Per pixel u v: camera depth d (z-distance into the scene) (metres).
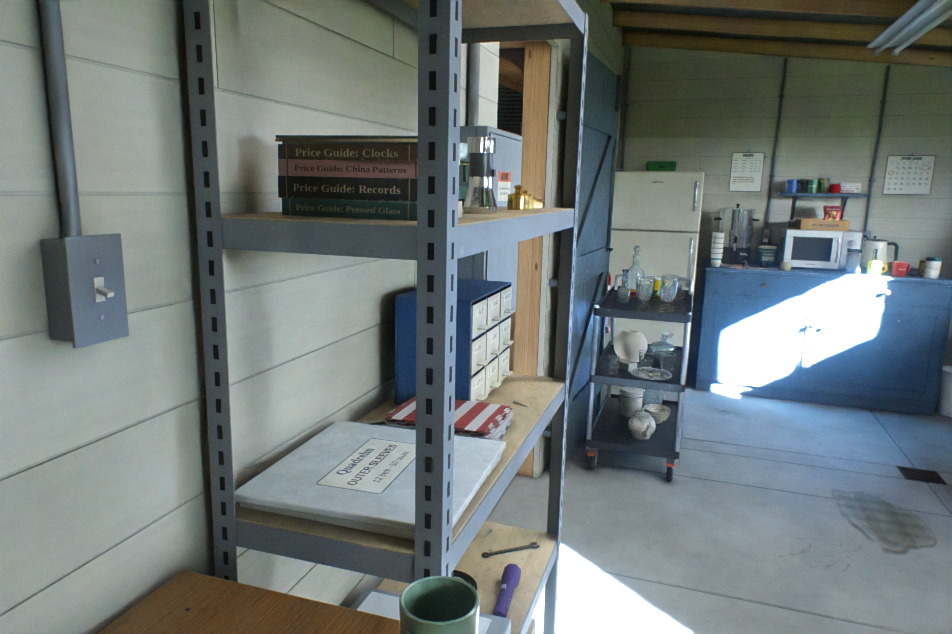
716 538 2.824
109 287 0.736
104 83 0.758
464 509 0.959
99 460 0.793
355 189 0.909
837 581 2.539
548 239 3.129
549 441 3.547
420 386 0.826
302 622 0.812
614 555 2.672
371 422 1.329
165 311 0.872
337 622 0.814
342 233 0.825
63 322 0.709
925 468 3.613
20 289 0.684
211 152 0.860
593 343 3.326
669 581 2.506
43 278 0.706
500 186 1.852
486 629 1.315
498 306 1.562
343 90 1.250
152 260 0.844
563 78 3.120
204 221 0.882
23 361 0.693
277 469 1.058
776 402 4.675
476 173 1.136
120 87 0.779
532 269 3.179
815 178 4.958
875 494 3.283
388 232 0.806
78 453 0.765
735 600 2.402
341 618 0.821
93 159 0.752
